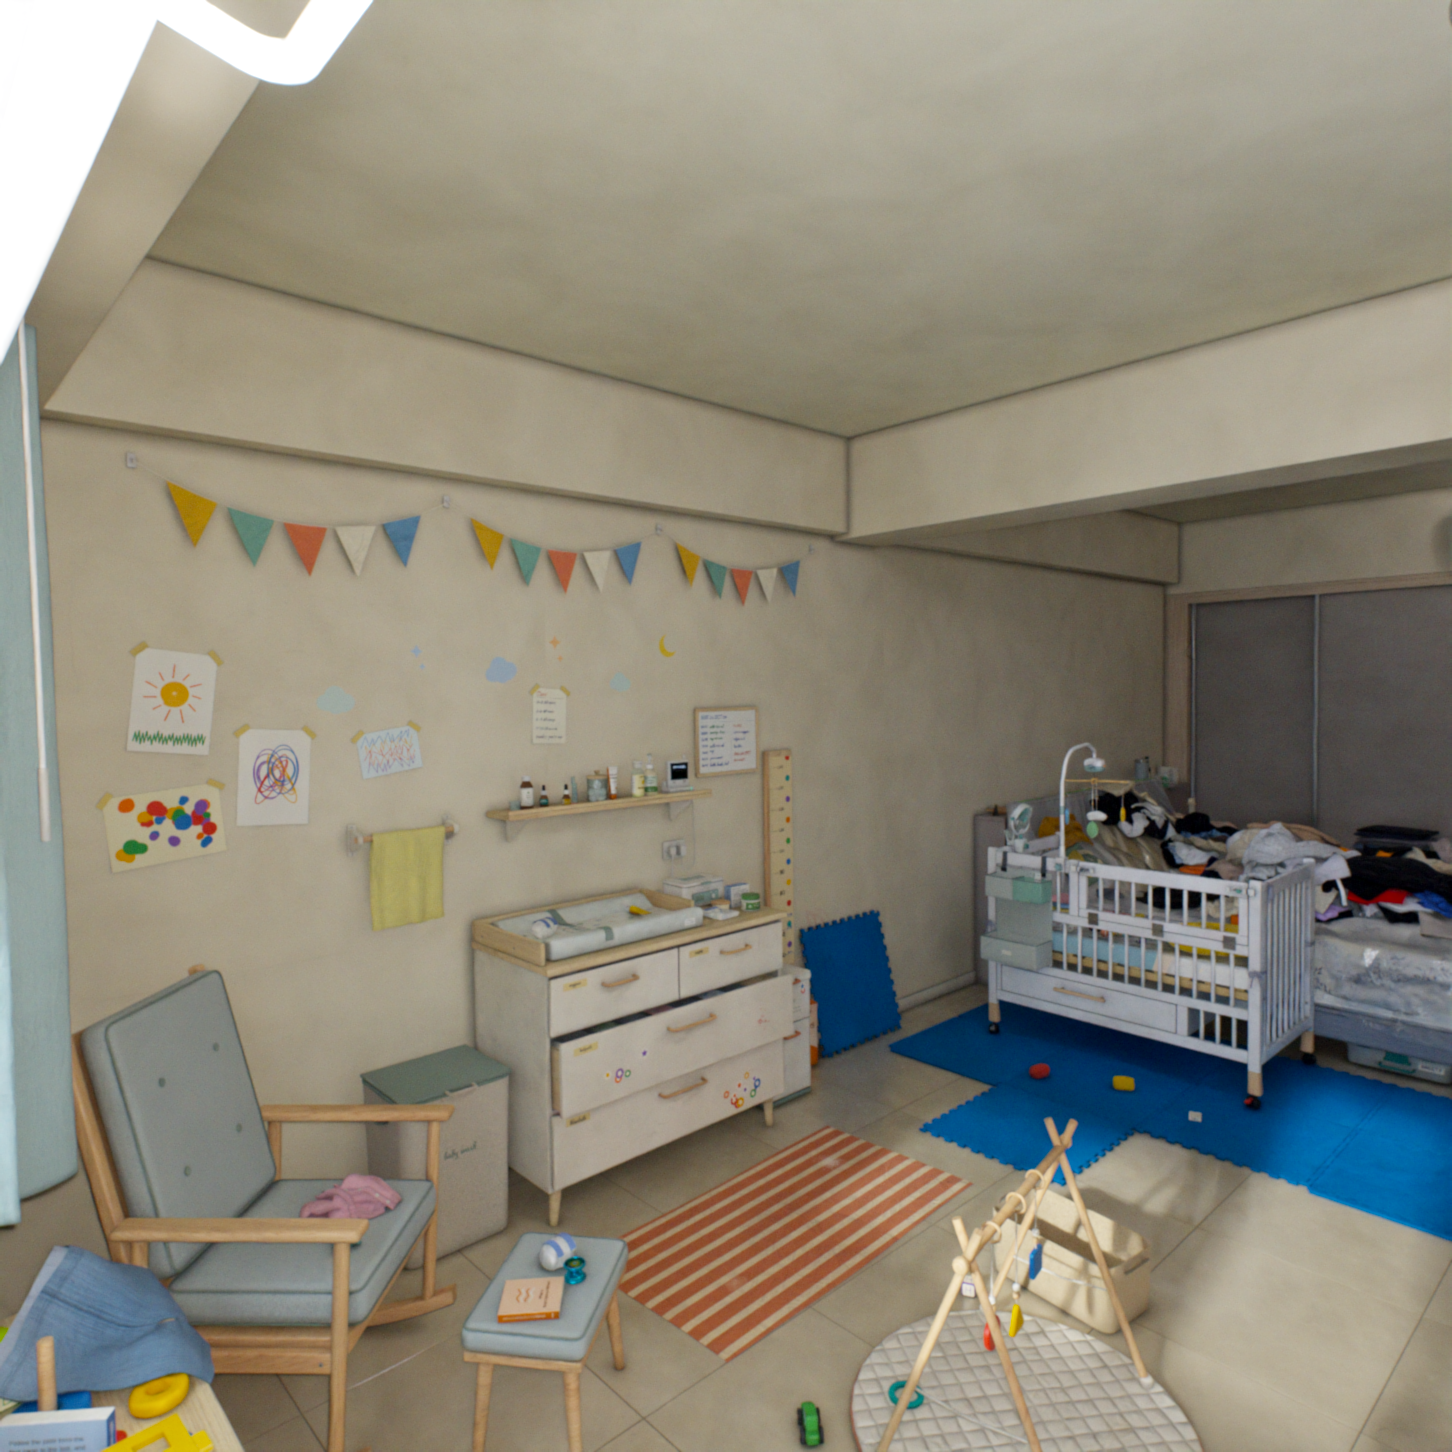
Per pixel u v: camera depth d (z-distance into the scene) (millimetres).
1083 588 6484
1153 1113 3898
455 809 3387
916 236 2557
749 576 4313
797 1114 3954
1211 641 7200
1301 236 2599
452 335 3212
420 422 3154
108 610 2666
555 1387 2431
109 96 212
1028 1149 3608
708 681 4189
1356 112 2038
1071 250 2656
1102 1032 4802
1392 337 2997
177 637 2782
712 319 3106
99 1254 2686
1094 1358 2475
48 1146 1632
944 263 2723
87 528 2629
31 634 1600
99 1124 2148
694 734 4140
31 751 1600
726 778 4275
